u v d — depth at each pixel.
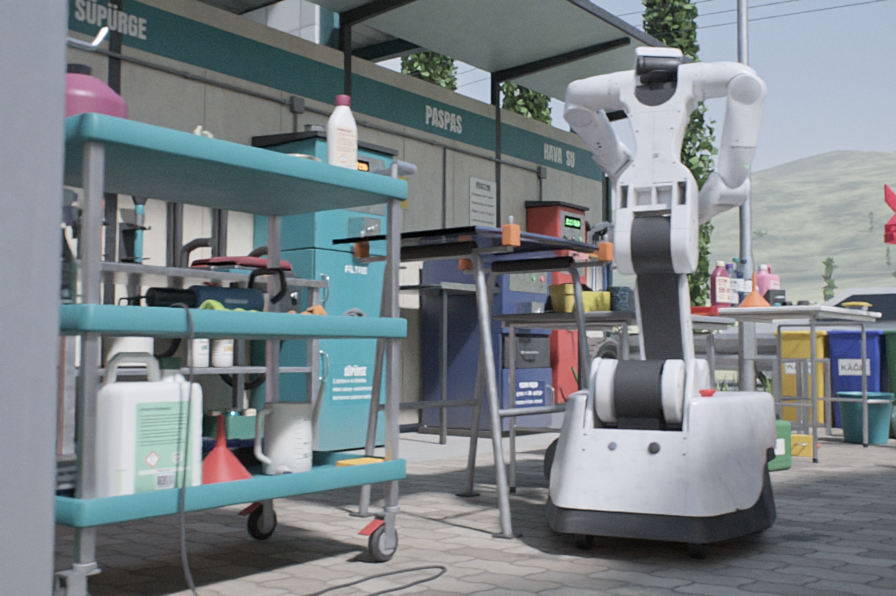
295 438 2.218
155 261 4.423
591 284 7.564
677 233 2.487
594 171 7.658
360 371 4.801
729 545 2.437
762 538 2.531
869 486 3.537
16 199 1.405
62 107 1.467
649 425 2.331
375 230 4.714
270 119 5.000
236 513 2.898
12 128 1.403
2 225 1.387
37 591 1.410
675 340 2.617
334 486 2.076
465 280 5.658
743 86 2.526
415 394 5.841
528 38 6.012
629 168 2.600
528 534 2.577
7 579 1.375
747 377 6.676
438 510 2.966
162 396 1.771
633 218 2.579
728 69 2.546
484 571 2.138
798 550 2.378
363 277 4.842
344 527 2.671
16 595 1.385
